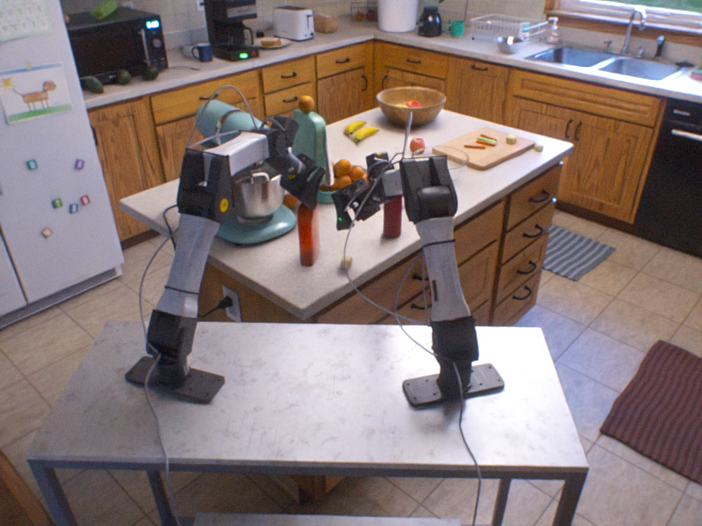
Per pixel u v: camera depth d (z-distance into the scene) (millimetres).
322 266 1635
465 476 1057
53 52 2514
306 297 1512
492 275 2288
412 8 4148
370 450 1064
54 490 1116
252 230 1731
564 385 2534
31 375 2583
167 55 3648
